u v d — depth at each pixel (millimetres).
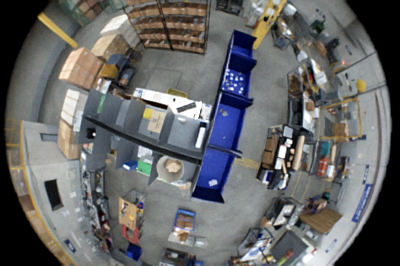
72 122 1808
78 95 1845
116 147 1433
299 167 2883
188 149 1435
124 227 2336
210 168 2893
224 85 3114
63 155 1649
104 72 2409
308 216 2401
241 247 2543
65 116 1792
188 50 3311
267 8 1557
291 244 1760
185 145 1440
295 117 2830
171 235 2638
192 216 2770
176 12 1761
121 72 3229
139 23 2177
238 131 2766
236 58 2585
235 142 2756
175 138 1448
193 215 2774
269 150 2967
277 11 1450
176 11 1728
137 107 1279
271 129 2988
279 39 3299
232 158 2608
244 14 3577
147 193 3009
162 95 2362
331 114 3271
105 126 1263
